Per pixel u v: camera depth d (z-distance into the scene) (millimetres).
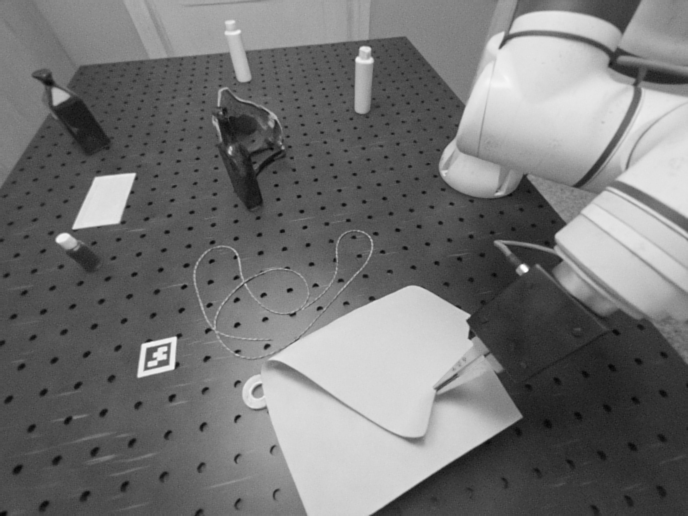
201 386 483
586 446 433
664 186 195
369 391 363
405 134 883
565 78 280
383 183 760
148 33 1605
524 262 619
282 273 606
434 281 593
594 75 282
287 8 1756
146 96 1018
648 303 208
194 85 1061
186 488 407
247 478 413
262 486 408
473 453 429
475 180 700
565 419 453
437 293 578
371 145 852
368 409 350
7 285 593
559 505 395
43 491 406
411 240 653
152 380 488
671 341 1416
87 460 426
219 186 756
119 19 1545
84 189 752
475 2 1837
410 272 606
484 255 633
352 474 327
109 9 1508
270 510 394
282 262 621
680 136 201
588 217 233
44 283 595
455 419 352
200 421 454
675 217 189
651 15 422
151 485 409
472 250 637
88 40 1583
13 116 1177
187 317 552
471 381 390
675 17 404
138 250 641
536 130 297
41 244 652
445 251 636
